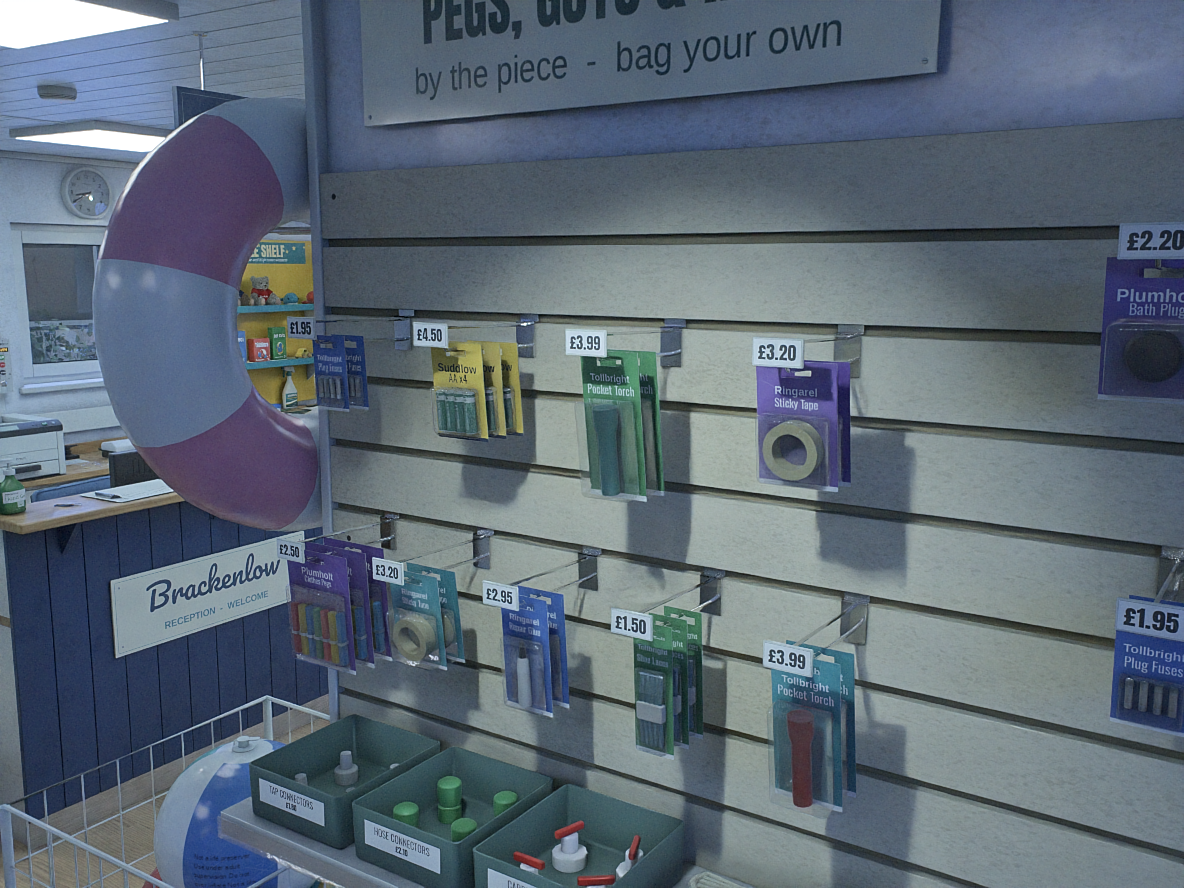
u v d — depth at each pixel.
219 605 3.862
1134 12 1.003
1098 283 1.031
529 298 1.405
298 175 1.596
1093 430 1.050
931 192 1.105
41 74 3.137
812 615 1.241
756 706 1.298
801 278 1.194
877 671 1.207
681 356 1.288
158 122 4.174
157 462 1.542
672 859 1.313
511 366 1.348
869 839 1.240
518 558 1.474
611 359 1.182
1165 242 0.831
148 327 1.448
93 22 2.285
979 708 1.162
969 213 1.087
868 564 1.196
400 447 1.589
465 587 1.536
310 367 6.962
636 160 1.290
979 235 1.097
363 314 1.594
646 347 1.317
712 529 1.299
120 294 1.445
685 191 1.259
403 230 1.511
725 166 1.227
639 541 1.360
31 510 3.305
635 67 1.269
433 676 1.595
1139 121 0.995
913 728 1.192
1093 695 1.083
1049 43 1.045
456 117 1.427
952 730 1.168
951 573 1.146
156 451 1.522
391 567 1.346
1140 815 1.075
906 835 1.214
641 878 1.250
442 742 1.603
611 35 1.282
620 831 1.389
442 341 1.250
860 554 1.199
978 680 1.145
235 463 1.559
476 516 1.507
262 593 4.018
